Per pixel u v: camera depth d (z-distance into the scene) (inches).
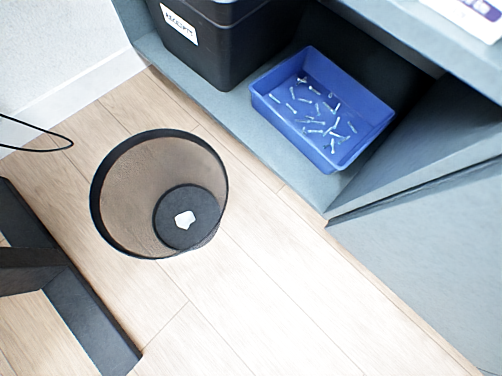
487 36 6.21
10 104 21.85
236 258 22.44
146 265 21.68
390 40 26.57
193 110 27.90
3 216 21.07
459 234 9.70
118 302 20.48
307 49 22.93
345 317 21.27
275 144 21.72
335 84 23.33
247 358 19.69
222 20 15.35
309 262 22.75
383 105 20.98
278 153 21.42
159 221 23.01
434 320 16.67
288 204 24.65
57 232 22.15
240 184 25.06
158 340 19.71
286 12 20.53
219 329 20.29
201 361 19.40
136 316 20.21
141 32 24.90
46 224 22.33
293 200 24.83
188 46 20.84
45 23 19.57
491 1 5.69
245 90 23.66
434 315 16.16
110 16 22.86
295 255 22.90
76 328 18.51
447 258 11.23
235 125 22.14
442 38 6.46
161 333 19.90
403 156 13.22
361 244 16.78
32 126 22.73
